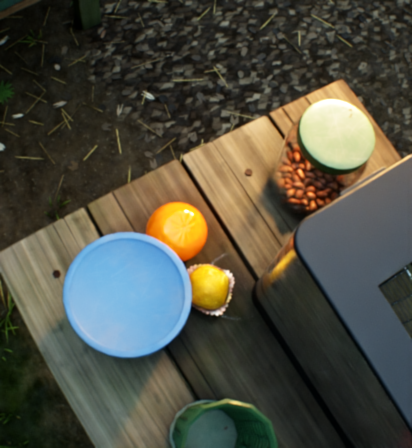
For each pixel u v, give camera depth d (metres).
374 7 1.700
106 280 0.506
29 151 1.438
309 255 0.416
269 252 0.631
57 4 1.602
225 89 1.544
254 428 0.459
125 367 0.577
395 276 0.461
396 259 0.421
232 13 1.636
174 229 0.567
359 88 1.586
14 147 1.439
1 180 1.407
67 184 1.418
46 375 1.262
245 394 0.578
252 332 0.601
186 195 0.644
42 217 1.385
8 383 1.245
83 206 1.403
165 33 1.592
